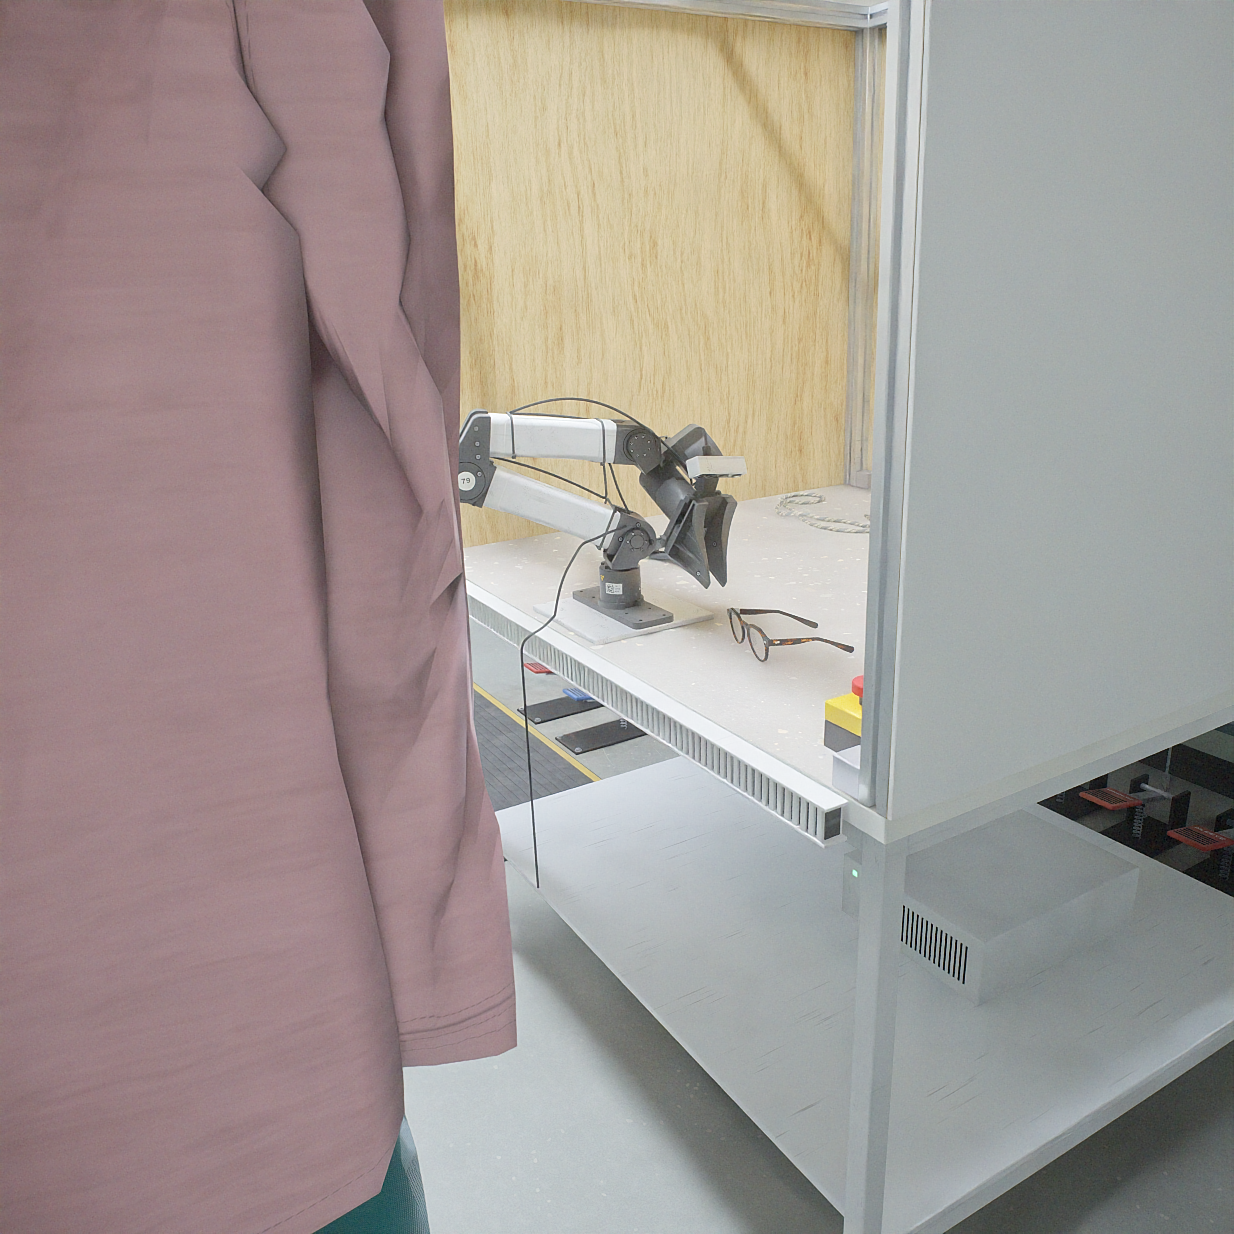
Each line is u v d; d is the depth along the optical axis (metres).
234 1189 0.383
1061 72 0.835
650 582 1.746
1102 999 1.564
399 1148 0.505
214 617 0.328
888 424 0.878
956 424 0.875
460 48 1.778
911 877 1.700
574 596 1.637
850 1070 1.449
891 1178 1.271
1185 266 0.978
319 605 0.352
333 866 0.371
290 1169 0.393
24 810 0.313
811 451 2.402
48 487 0.296
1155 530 1.061
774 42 2.081
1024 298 0.878
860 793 0.996
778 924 1.783
